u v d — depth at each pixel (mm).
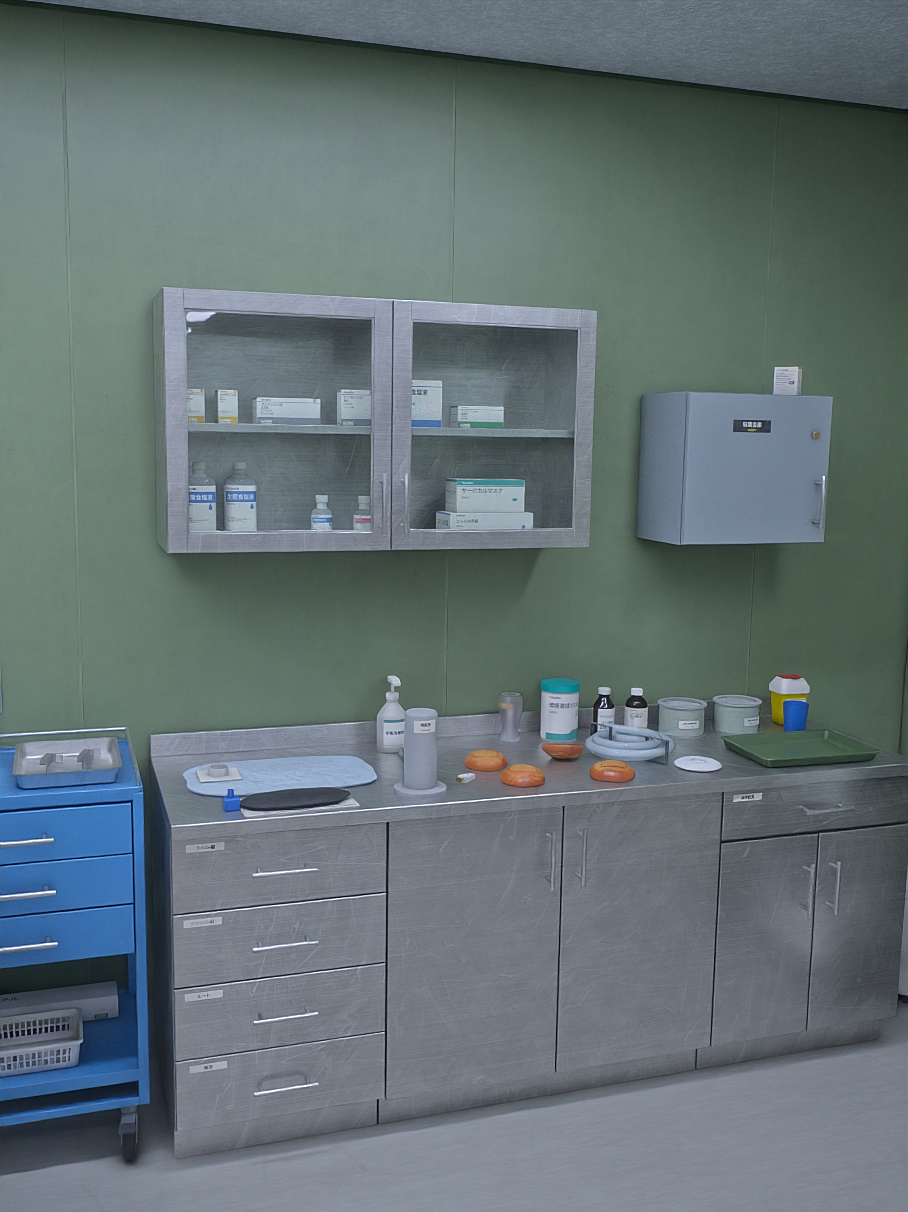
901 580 3873
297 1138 2911
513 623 3462
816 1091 3161
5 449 2961
